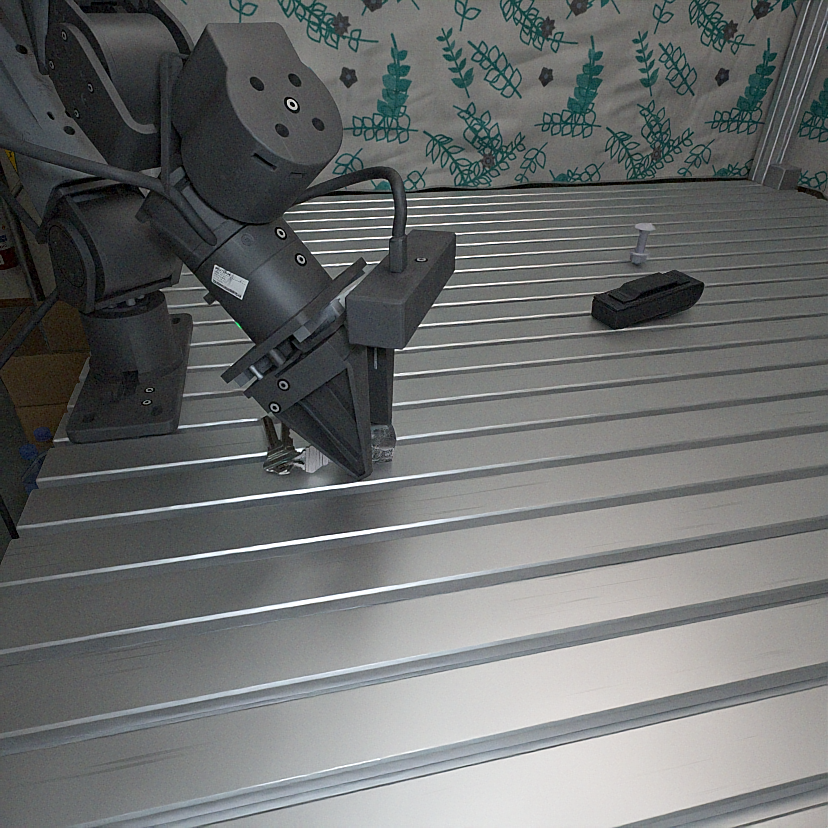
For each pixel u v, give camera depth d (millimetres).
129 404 465
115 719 278
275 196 304
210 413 475
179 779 254
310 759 262
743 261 782
